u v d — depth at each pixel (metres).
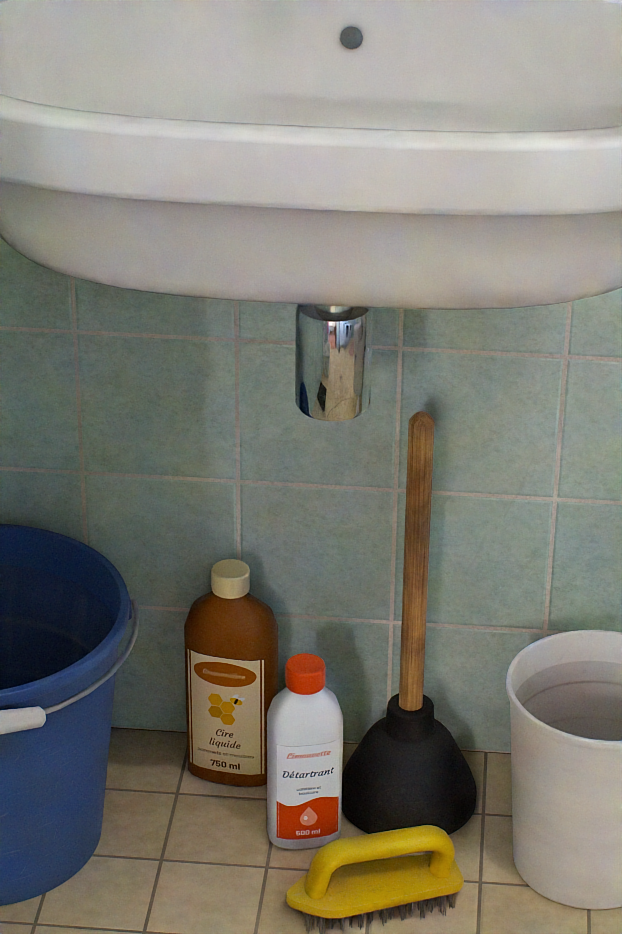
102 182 1.432
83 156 1.426
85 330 2.003
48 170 1.438
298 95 1.730
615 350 1.962
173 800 2.127
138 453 2.063
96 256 1.497
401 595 2.115
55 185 1.443
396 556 2.093
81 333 2.005
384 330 1.974
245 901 2.000
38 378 2.033
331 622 2.139
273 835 2.057
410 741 2.066
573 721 2.064
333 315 1.659
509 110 1.714
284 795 2.026
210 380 2.017
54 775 1.926
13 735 1.872
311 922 1.958
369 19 1.702
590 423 2.002
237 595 2.042
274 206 1.426
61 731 1.903
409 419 1.923
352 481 2.056
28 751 1.890
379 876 1.978
